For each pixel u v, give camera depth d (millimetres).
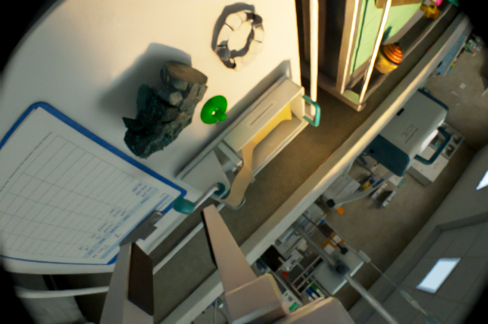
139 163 333
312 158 621
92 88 221
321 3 414
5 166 195
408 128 857
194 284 580
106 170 295
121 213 372
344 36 408
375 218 4484
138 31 216
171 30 239
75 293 347
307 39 530
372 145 957
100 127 256
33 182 230
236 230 603
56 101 203
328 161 577
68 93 207
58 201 270
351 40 405
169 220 510
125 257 105
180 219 543
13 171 205
